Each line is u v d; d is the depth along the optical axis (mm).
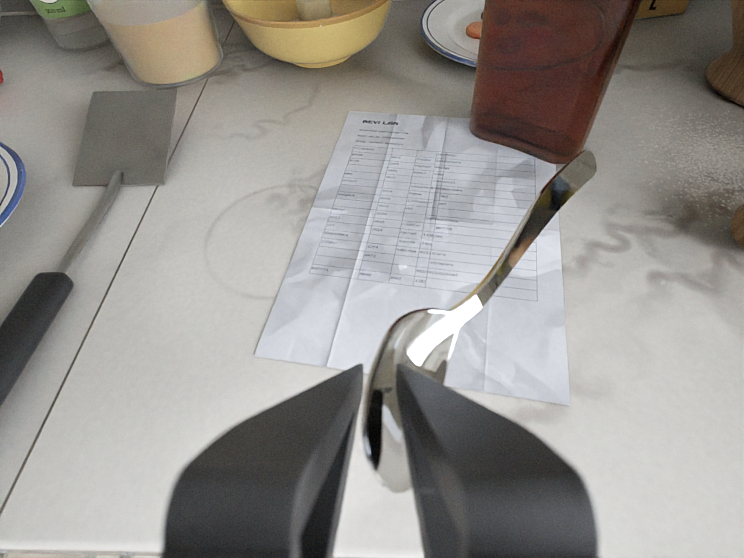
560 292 277
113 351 271
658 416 230
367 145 374
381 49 470
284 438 83
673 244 295
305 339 267
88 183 361
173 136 398
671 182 329
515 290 280
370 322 272
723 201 315
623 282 280
